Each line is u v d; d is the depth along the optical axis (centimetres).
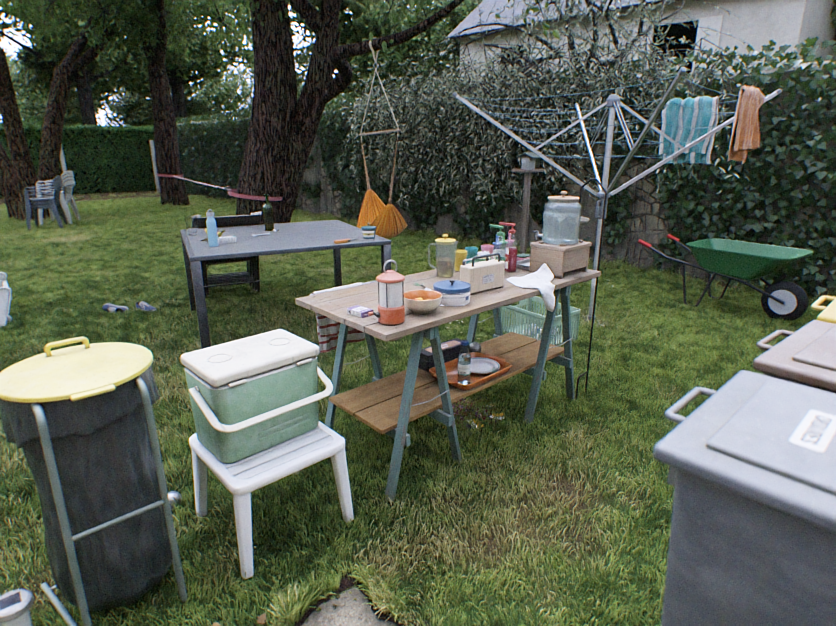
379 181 949.3
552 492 225.2
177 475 236.9
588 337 404.0
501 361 276.5
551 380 328.4
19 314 454.6
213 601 171.7
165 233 892.1
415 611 167.7
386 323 198.4
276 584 178.3
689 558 95.7
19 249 754.7
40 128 1561.1
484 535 199.0
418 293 221.0
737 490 83.9
